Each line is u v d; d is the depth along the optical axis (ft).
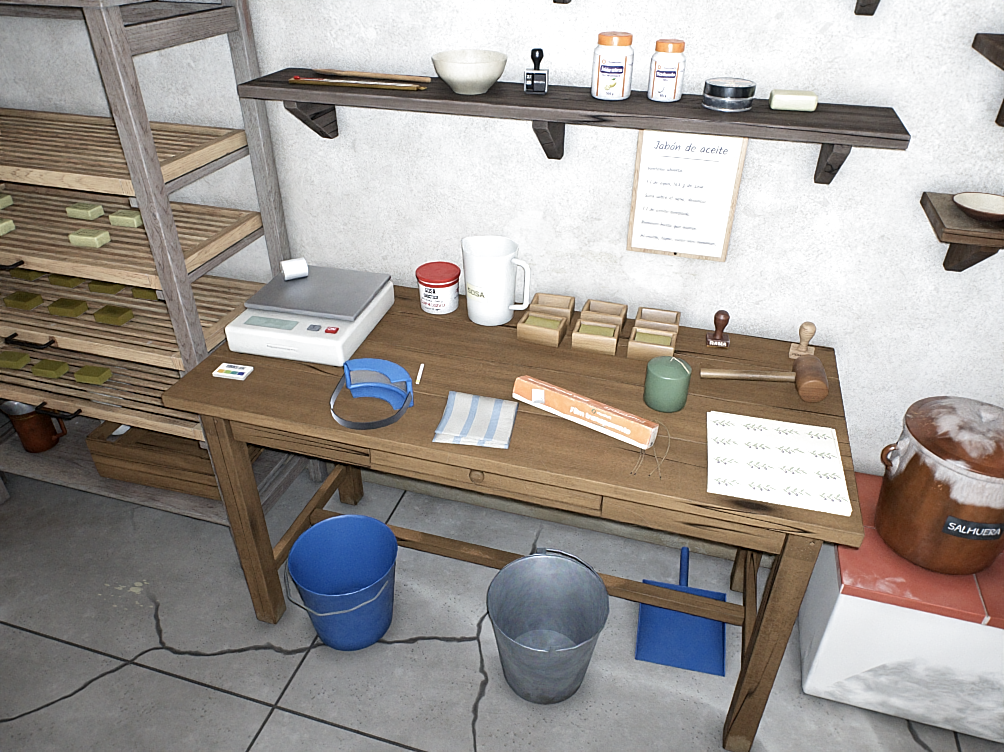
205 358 5.462
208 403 4.968
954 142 4.722
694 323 5.937
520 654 5.437
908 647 5.347
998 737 5.560
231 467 5.483
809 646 5.952
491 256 5.963
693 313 5.893
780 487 4.215
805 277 5.474
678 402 4.859
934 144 4.761
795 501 4.116
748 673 5.023
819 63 4.712
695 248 5.564
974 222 4.425
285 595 6.776
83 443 7.674
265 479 7.225
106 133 6.120
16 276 7.032
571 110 4.609
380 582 5.903
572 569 6.042
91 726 5.691
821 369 5.007
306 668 6.130
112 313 6.268
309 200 6.393
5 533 7.425
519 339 5.692
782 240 5.380
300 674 6.082
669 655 6.246
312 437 5.138
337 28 5.511
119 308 6.345
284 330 5.326
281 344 5.315
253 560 6.051
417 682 6.024
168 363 5.812
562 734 5.652
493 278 5.617
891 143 4.180
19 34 6.359
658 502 4.258
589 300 5.960
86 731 5.656
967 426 4.889
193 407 5.020
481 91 4.968
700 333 5.810
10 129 6.222
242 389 5.113
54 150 5.697
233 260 7.008
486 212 5.957
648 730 5.683
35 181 5.205
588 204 5.668
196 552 7.219
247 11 5.585
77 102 6.560
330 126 5.809
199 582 6.901
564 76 5.218
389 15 5.347
